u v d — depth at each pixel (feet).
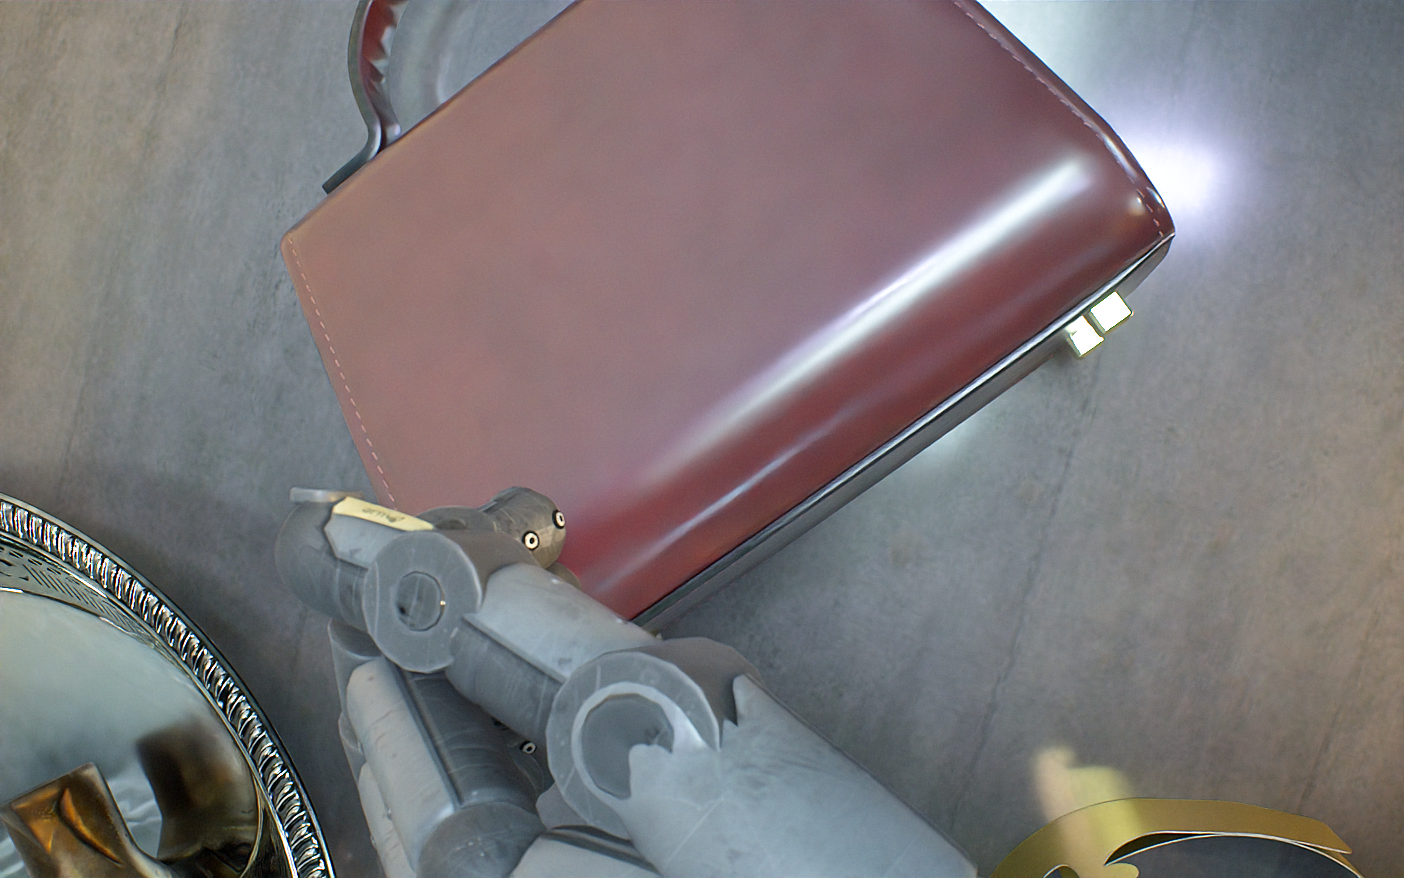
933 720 1.216
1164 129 1.166
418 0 1.266
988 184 0.888
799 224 0.927
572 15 1.024
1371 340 1.143
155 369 1.322
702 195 0.957
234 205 1.302
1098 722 1.193
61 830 1.153
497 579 0.505
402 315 1.015
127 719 1.339
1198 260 1.166
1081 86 1.176
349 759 0.633
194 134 1.307
